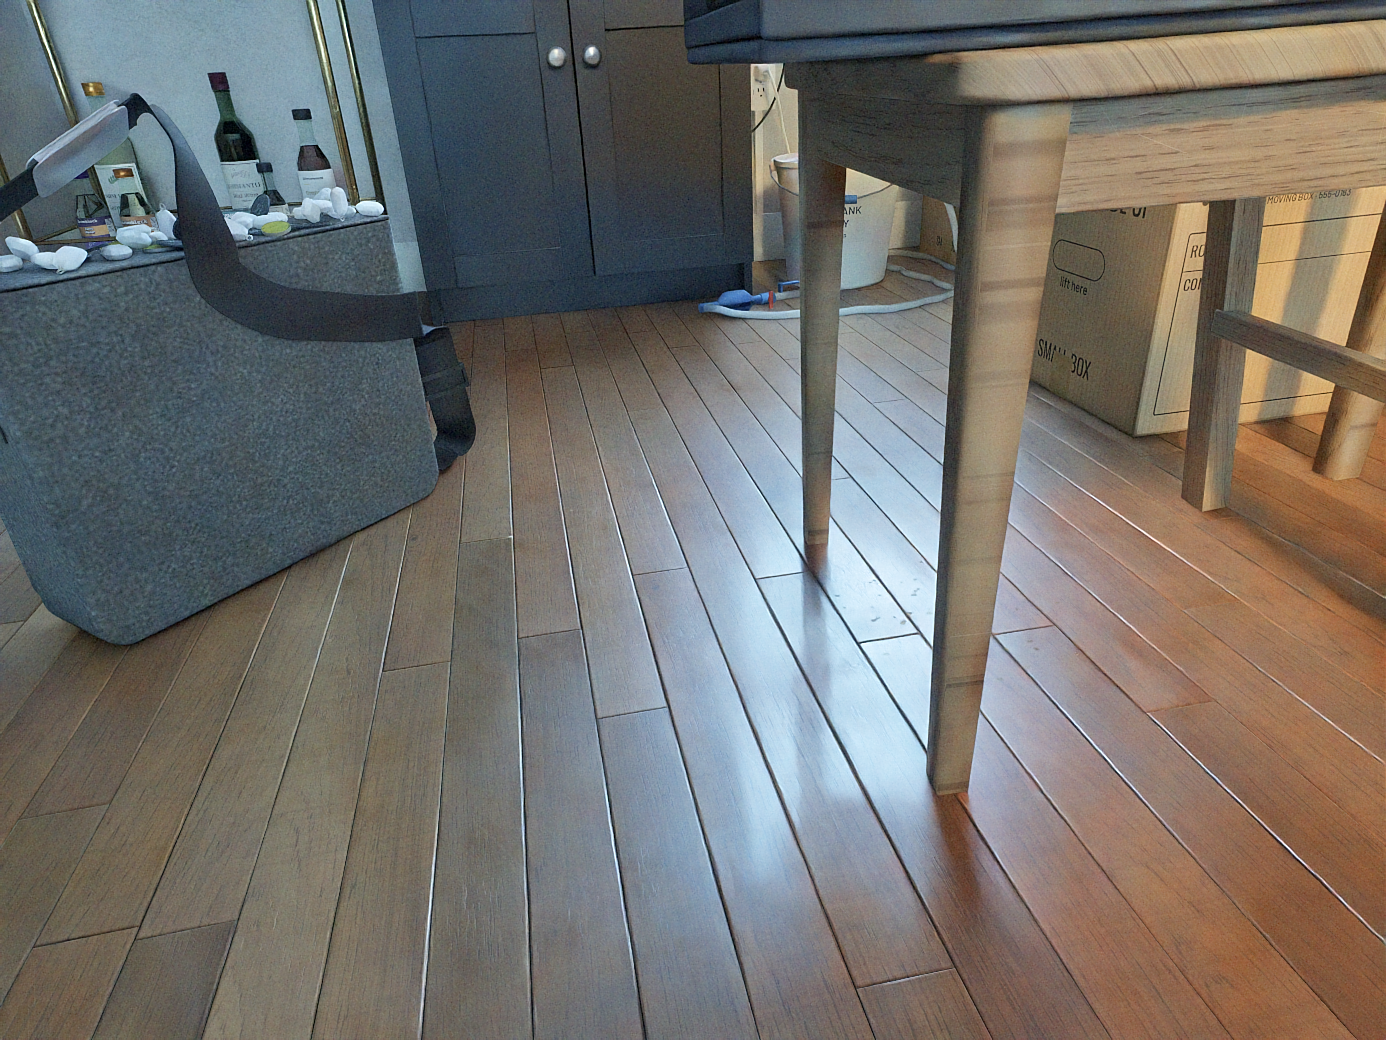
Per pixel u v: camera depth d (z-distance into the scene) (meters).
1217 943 0.510
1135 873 0.553
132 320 0.776
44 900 0.579
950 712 0.584
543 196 1.736
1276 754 0.638
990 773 0.633
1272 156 0.457
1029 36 0.455
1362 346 0.956
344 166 1.639
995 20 0.443
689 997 0.494
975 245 0.456
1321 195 1.052
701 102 1.718
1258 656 0.737
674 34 1.660
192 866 0.597
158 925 0.557
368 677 0.771
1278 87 0.443
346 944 0.536
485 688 0.748
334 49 1.917
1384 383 0.698
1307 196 1.049
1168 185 0.457
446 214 1.717
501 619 0.841
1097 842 0.575
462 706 0.729
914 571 0.882
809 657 0.764
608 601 0.861
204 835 0.621
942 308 1.764
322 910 0.559
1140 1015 0.475
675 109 1.714
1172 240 1.040
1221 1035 0.464
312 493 0.957
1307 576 0.840
